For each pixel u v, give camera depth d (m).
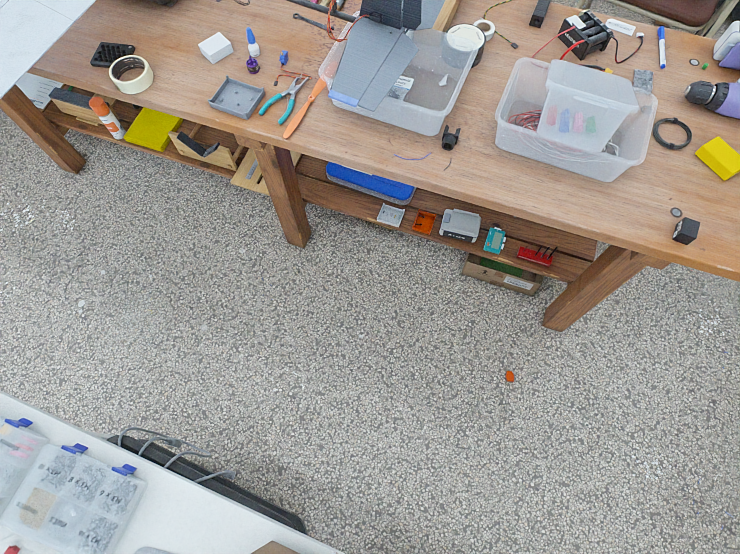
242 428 1.493
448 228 1.455
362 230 1.773
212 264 1.723
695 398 1.514
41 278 1.708
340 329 1.619
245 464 1.450
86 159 1.918
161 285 1.692
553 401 1.515
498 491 1.412
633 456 1.447
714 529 1.366
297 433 1.485
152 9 1.221
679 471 1.429
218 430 1.491
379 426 1.490
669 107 1.072
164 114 1.683
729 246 0.930
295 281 1.692
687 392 1.522
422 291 1.672
